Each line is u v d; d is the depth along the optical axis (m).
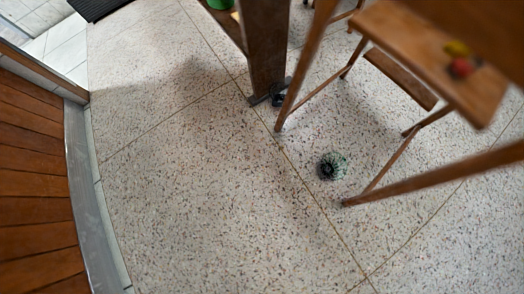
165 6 1.245
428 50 0.243
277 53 0.612
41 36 1.352
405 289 0.552
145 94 0.933
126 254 0.653
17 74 0.594
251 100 0.827
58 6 1.304
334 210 0.682
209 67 0.960
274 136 0.800
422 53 0.241
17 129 0.515
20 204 0.426
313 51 0.344
